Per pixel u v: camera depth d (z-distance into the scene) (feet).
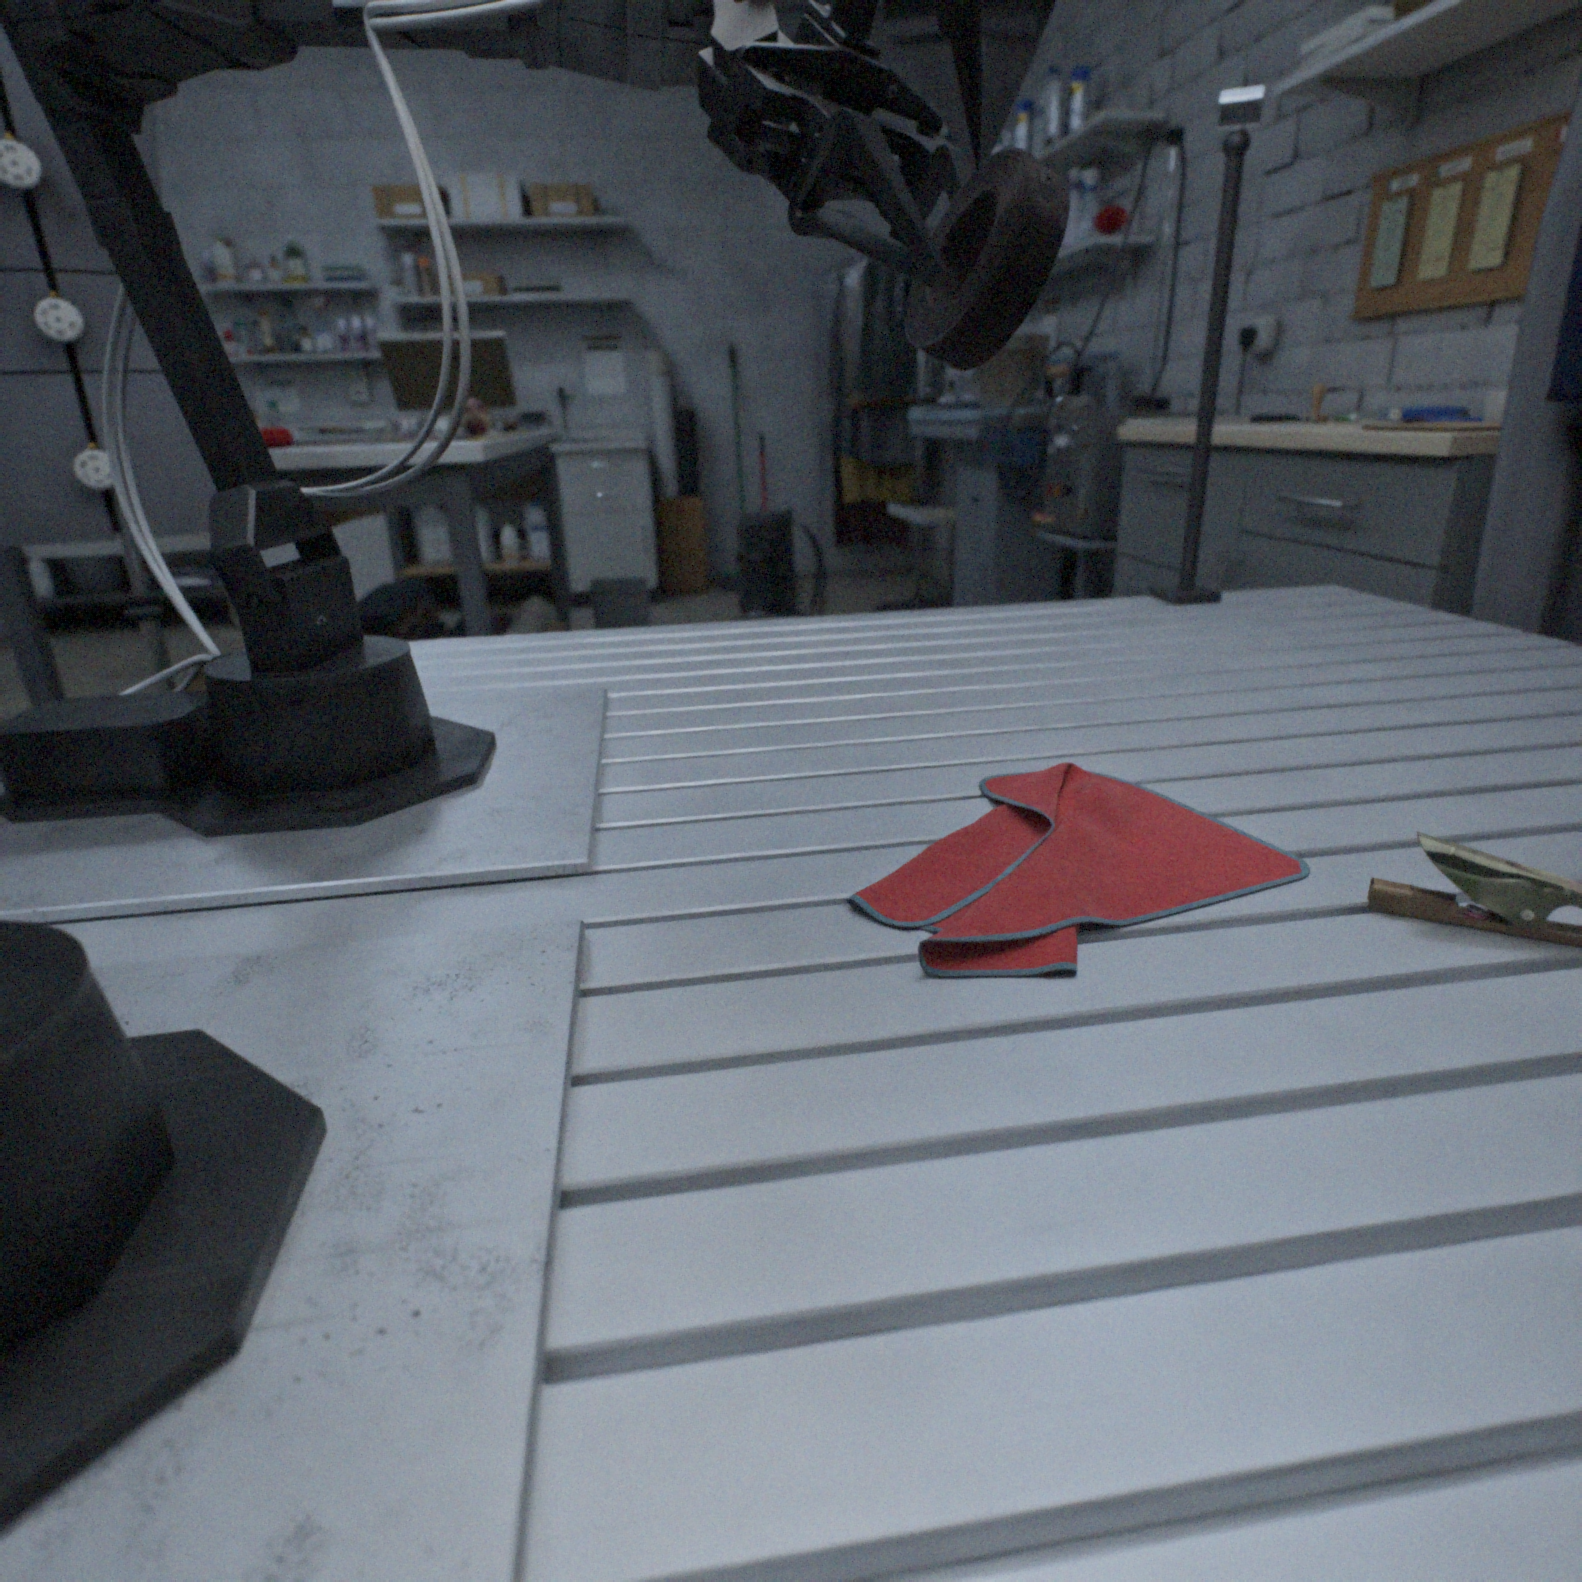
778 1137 1.094
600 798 2.084
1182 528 6.765
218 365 1.916
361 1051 1.219
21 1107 0.791
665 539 17.632
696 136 16.337
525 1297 0.870
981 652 3.199
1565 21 5.440
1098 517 8.113
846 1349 0.845
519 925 1.510
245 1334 0.840
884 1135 1.092
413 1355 0.819
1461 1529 0.696
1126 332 10.533
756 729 2.502
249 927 1.595
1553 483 3.808
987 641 3.344
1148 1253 0.929
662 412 16.943
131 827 1.937
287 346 16.140
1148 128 9.779
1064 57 11.477
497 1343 0.827
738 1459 0.759
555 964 1.399
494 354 15.970
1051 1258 0.928
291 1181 0.972
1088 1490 0.729
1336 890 1.594
